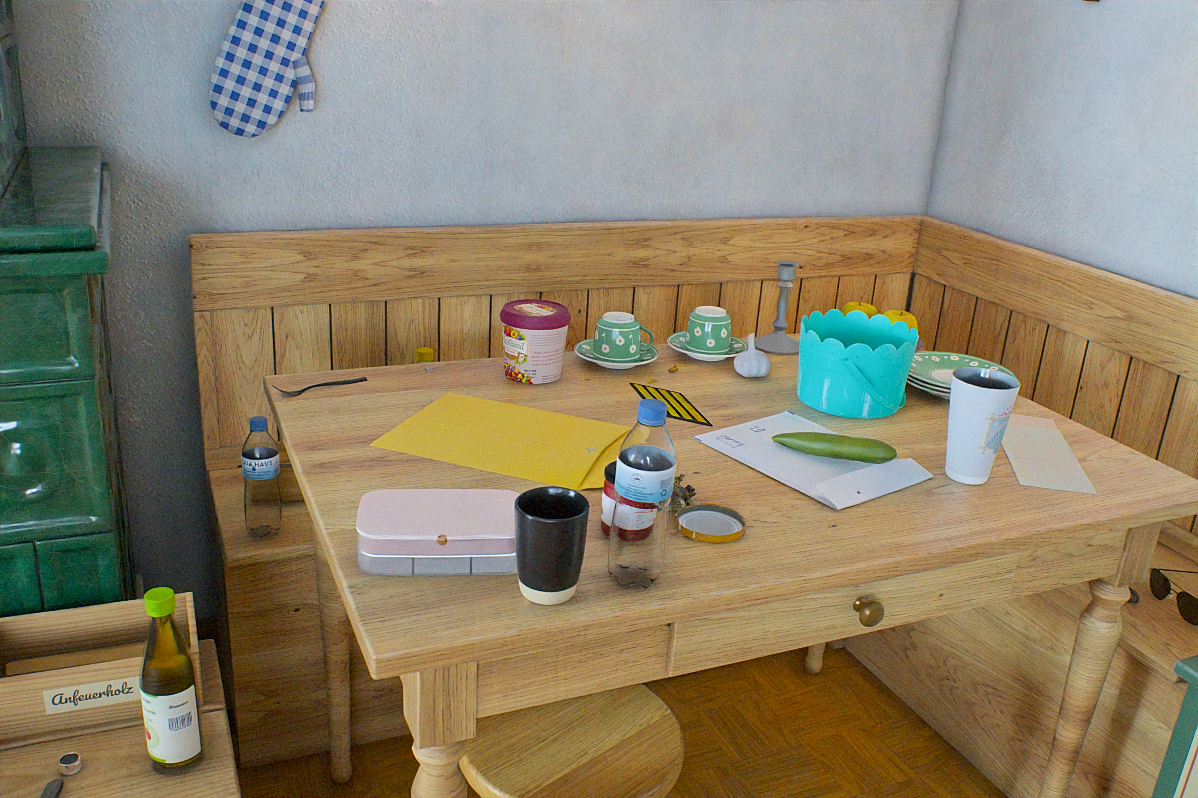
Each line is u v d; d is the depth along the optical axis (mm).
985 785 1968
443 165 2096
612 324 1760
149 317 1967
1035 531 1302
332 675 1781
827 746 2052
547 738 1349
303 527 1809
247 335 1997
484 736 1345
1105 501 1396
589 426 1524
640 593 1107
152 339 1983
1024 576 1404
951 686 2060
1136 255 2081
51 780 1198
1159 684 1613
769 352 1913
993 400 1359
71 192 1416
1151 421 2018
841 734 2089
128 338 1964
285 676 1857
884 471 1406
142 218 1901
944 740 2088
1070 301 2164
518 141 2141
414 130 2048
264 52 1837
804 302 2506
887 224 2516
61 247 1234
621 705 1423
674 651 1171
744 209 2416
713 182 2359
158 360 2001
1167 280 2021
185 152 1892
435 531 1104
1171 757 1457
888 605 1290
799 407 1660
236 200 1958
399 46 1980
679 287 2350
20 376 1279
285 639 1831
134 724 1305
